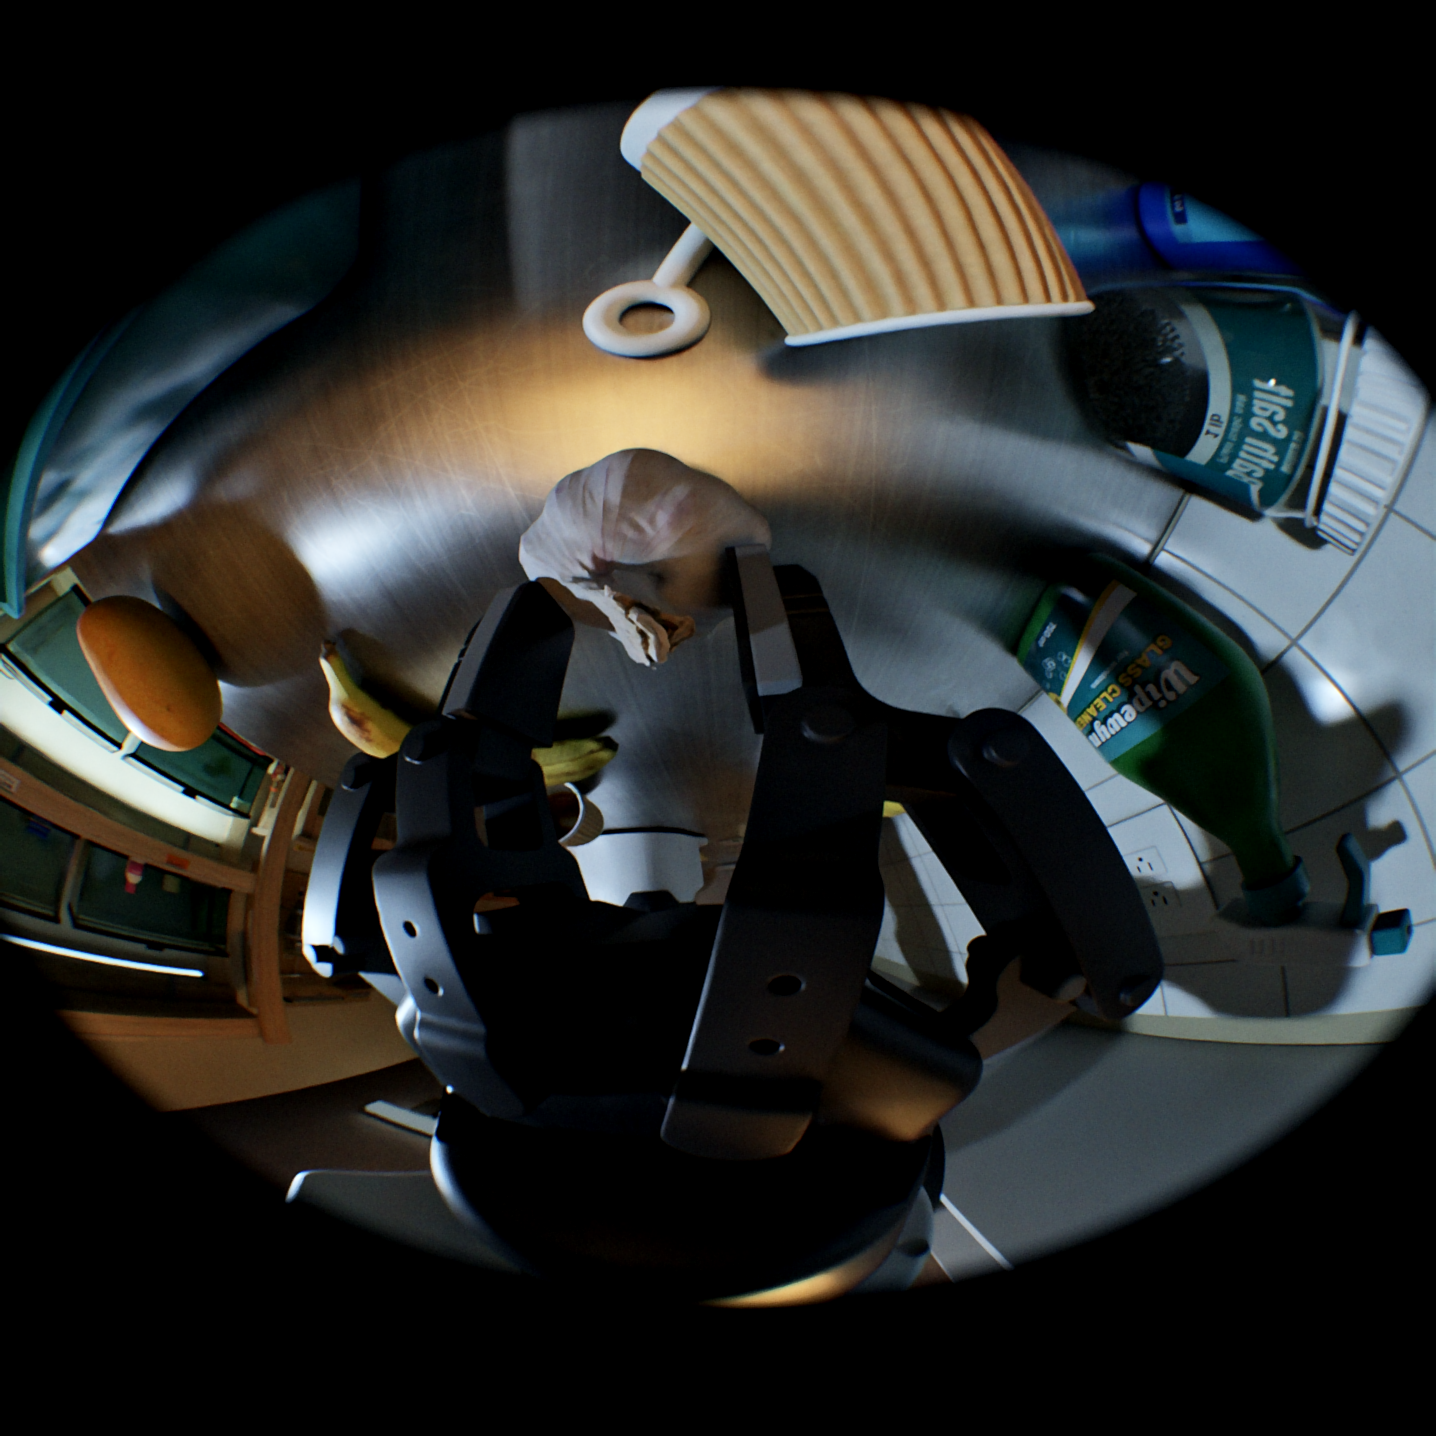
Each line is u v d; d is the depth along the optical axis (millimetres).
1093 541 106
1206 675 61
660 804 295
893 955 511
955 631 154
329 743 137
